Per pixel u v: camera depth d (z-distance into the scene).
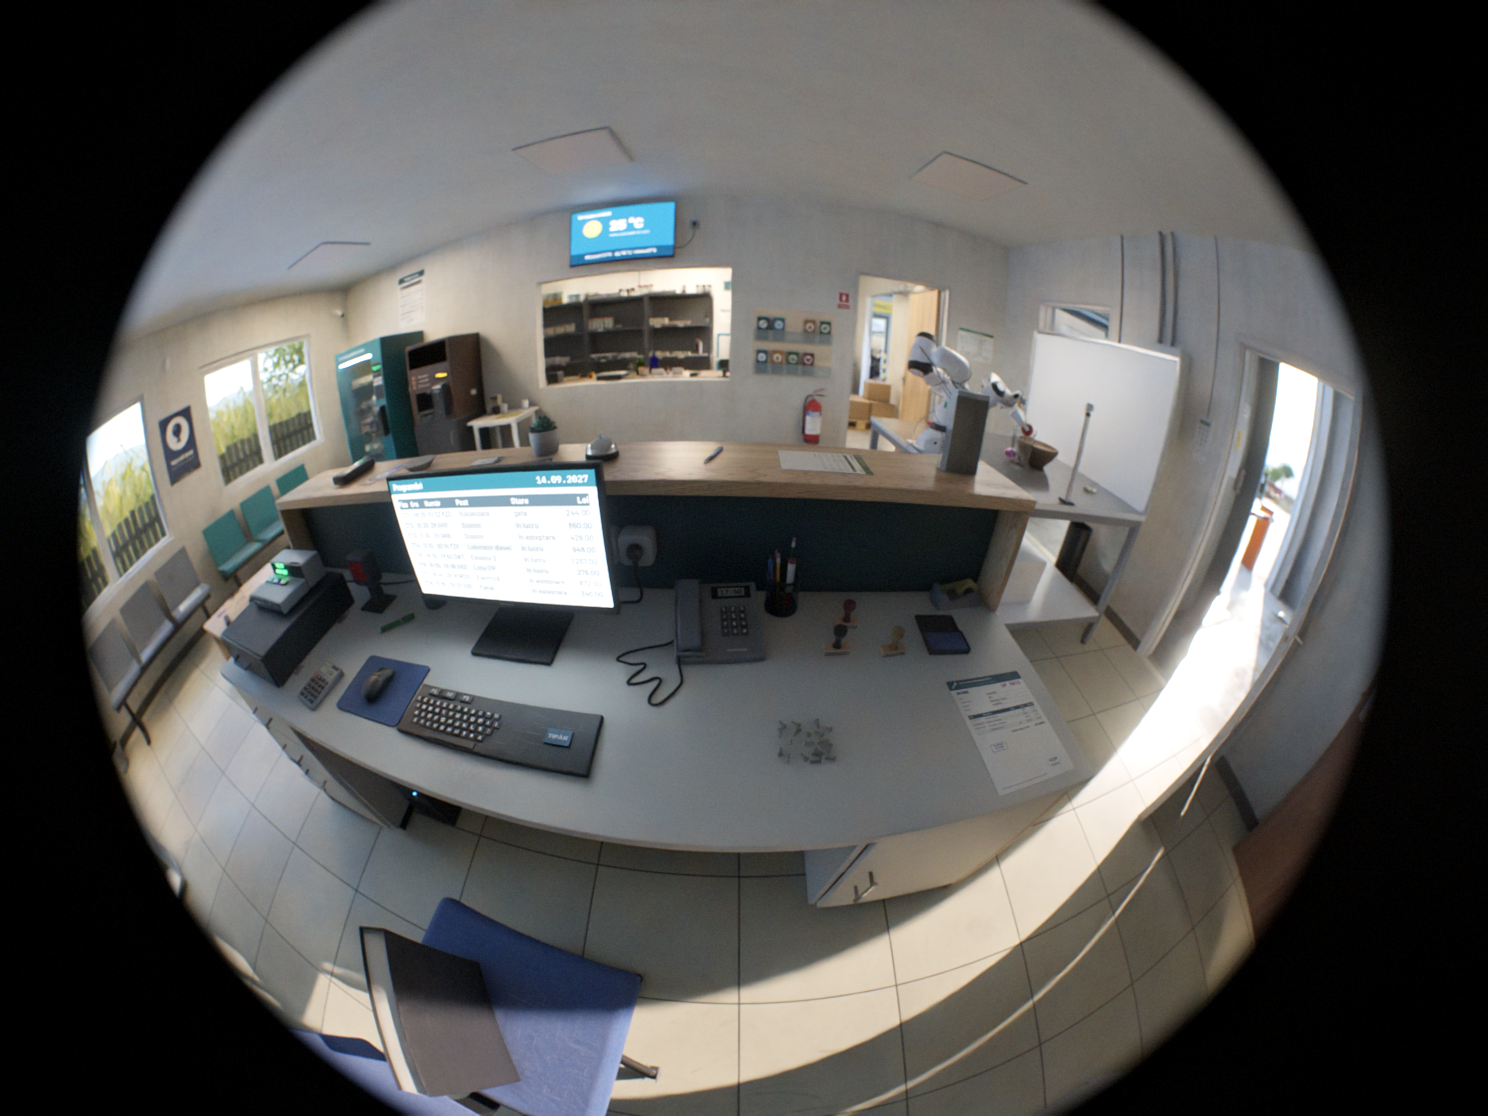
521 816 0.507
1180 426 1.337
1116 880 0.673
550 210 2.558
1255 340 0.575
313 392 2.626
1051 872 0.828
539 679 0.779
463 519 0.719
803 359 3.383
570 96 0.928
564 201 2.406
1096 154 0.680
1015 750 0.611
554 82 0.780
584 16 0.398
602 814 0.537
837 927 0.842
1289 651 0.511
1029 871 0.865
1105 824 0.909
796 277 3.040
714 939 0.820
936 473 0.949
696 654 0.836
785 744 0.678
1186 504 1.360
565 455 0.998
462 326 3.113
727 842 0.511
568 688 0.767
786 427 3.724
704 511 0.980
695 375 3.733
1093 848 0.841
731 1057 0.457
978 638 0.910
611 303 5.338
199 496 1.231
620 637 0.913
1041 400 2.329
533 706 0.699
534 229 2.706
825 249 2.896
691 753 0.657
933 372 1.684
